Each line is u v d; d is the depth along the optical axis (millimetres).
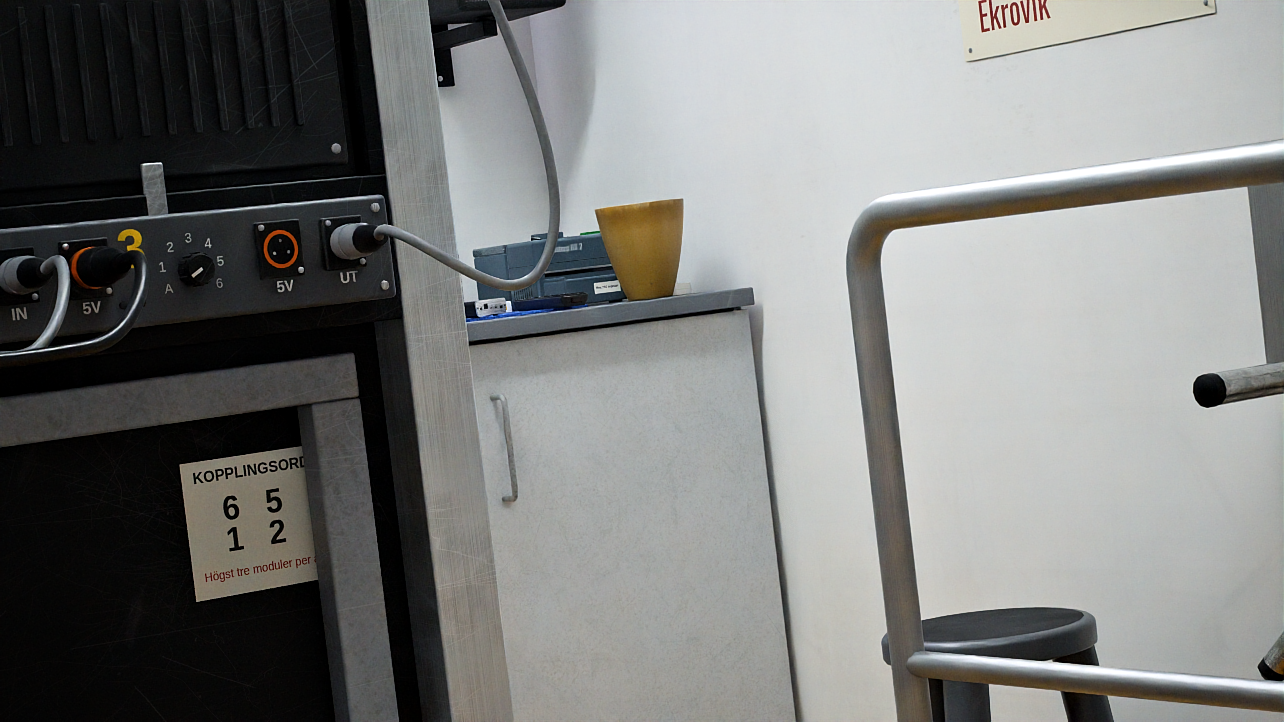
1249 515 3526
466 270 1335
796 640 4396
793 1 4202
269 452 1423
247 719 1411
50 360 1181
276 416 1427
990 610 3658
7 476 1340
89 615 1362
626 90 4618
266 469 1422
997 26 3815
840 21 4111
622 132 4643
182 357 1397
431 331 1449
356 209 1398
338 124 1425
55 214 1328
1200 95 3509
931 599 4094
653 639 4232
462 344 1459
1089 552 3789
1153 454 3660
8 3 1322
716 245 4451
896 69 4014
